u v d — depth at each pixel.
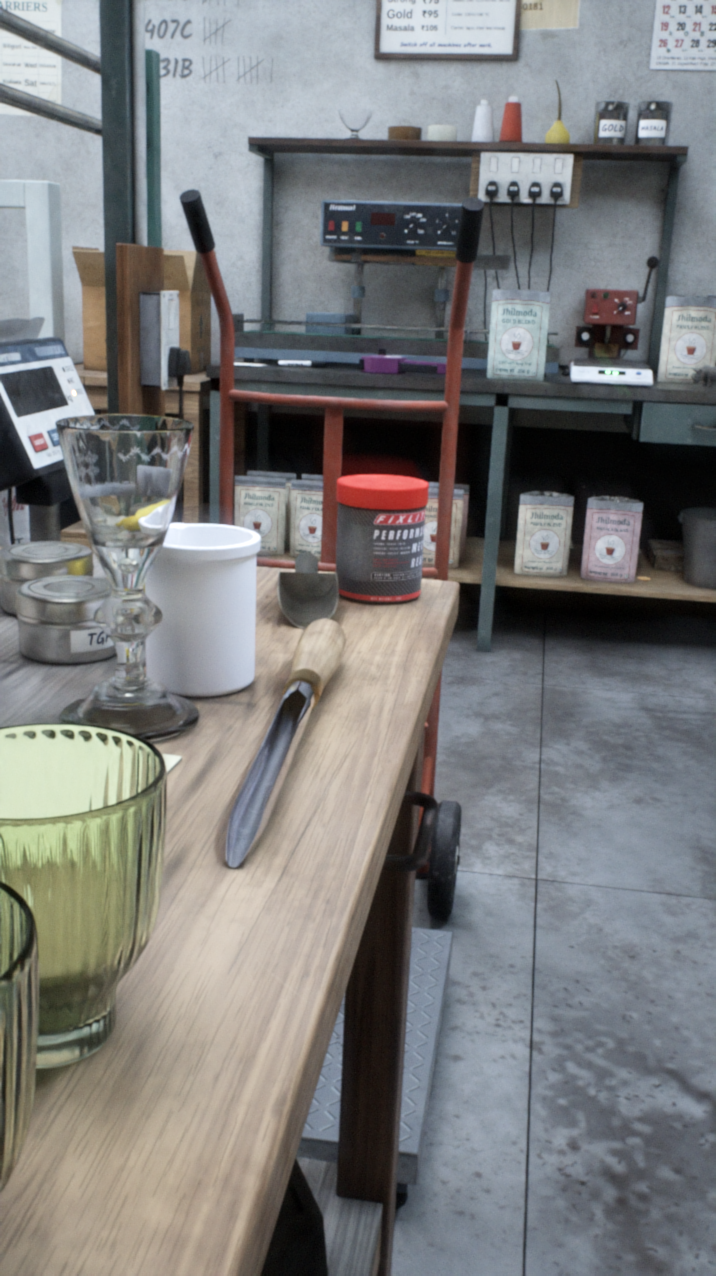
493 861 2.284
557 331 3.925
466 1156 1.510
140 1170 0.354
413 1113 1.439
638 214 3.784
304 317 4.048
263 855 0.550
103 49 1.630
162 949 0.470
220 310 1.949
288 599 0.959
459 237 1.774
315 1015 0.434
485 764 2.743
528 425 4.026
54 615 0.789
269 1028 0.424
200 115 3.919
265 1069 0.402
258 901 0.509
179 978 0.452
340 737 0.695
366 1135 1.163
